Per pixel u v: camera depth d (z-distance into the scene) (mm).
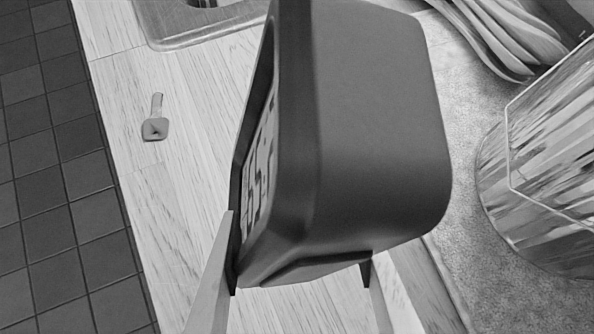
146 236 289
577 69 211
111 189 1239
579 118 201
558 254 255
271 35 110
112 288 1117
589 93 195
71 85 1398
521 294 277
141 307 1098
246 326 266
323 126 76
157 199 301
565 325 269
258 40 369
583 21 365
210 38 366
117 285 1121
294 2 90
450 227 296
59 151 1288
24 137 1306
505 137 270
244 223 170
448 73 356
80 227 1186
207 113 334
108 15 376
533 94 264
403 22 101
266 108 136
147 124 325
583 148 200
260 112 147
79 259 1146
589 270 253
